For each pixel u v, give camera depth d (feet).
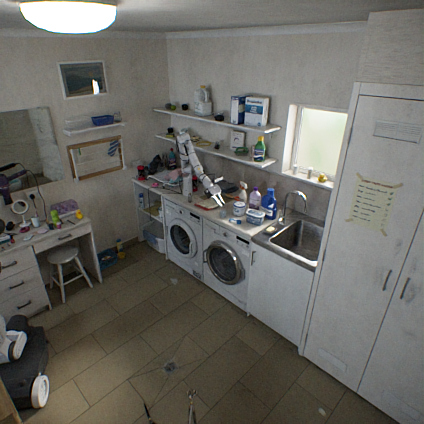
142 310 9.903
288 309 8.176
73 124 9.296
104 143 10.571
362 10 4.618
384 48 4.806
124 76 10.476
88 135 10.294
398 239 5.579
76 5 3.142
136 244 13.226
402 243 5.552
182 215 10.480
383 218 5.645
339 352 7.423
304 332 8.023
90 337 8.997
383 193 5.501
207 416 7.050
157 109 11.507
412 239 5.429
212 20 6.130
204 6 4.036
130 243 13.082
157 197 13.227
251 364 8.192
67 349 8.646
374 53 4.923
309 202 9.051
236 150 9.637
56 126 9.501
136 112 11.247
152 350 8.594
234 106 8.981
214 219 9.147
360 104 5.292
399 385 6.549
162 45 11.073
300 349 8.340
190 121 11.624
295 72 8.095
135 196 12.400
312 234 8.925
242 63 9.160
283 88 8.487
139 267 11.840
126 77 10.537
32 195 9.496
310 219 9.038
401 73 4.756
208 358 8.360
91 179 10.899
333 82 7.499
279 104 8.735
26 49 8.317
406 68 4.691
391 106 4.974
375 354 6.721
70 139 9.927
